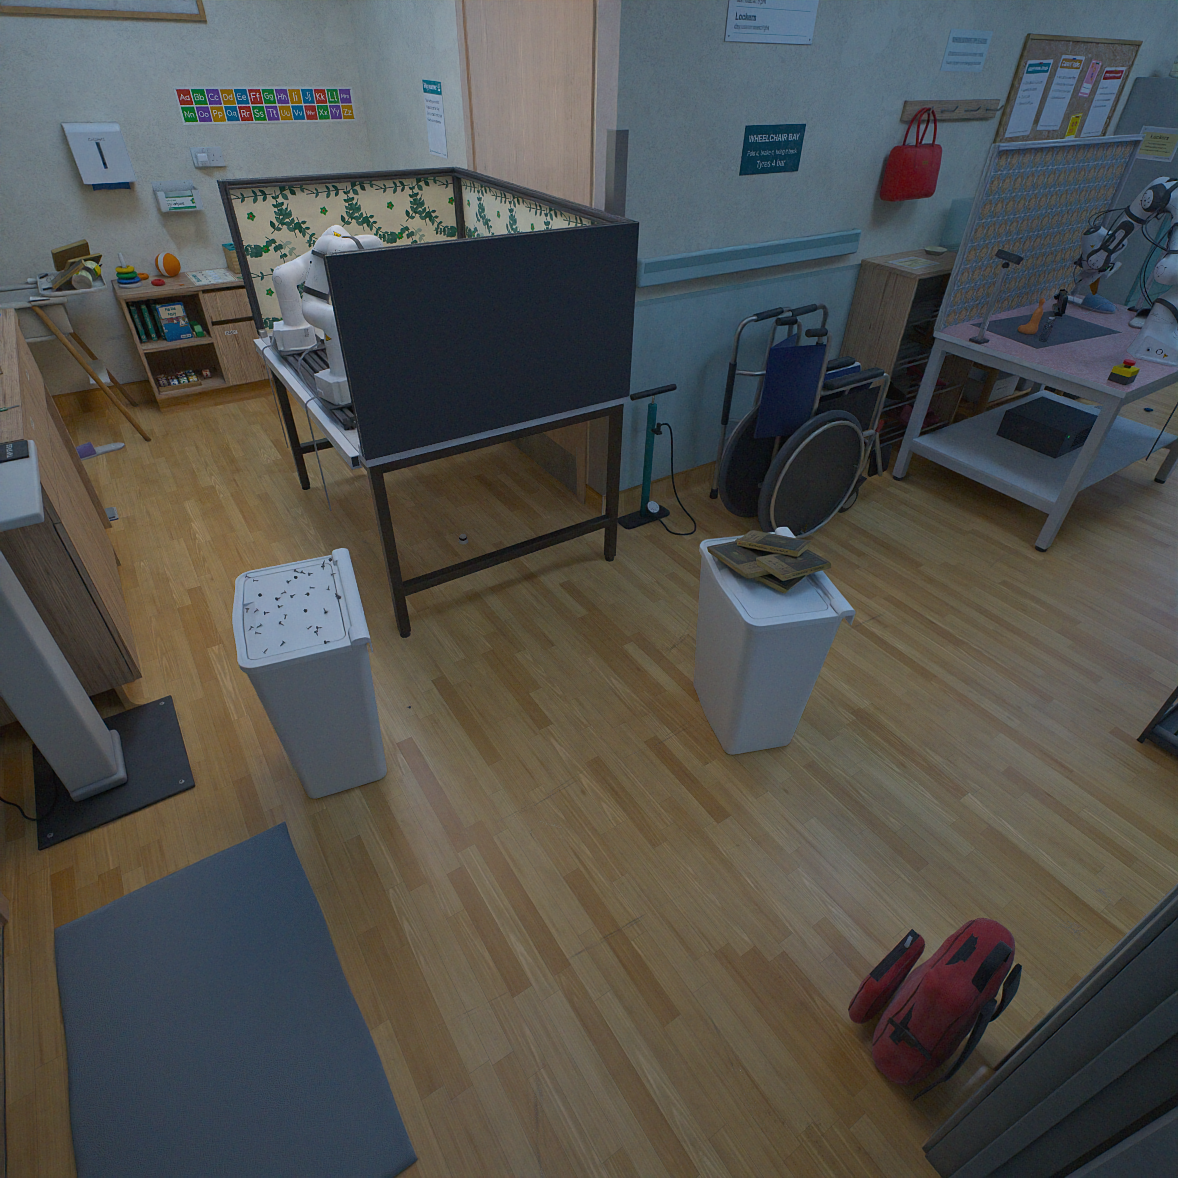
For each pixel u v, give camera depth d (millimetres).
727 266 2815
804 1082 1485
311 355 2646
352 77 3872
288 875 1812
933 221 3444
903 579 2918
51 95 3269
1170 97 3661
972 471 3242
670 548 3053
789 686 1991
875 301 3310
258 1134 1387
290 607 1795
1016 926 1764
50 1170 1338
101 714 2229
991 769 2151
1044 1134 1101
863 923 1760
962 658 2545
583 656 2500
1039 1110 1077
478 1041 1530
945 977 1285
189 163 3675
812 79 2632
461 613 2669
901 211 3279
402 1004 1584
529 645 2538
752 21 2374
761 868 1871
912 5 2709
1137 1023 895
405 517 3193
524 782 2068
